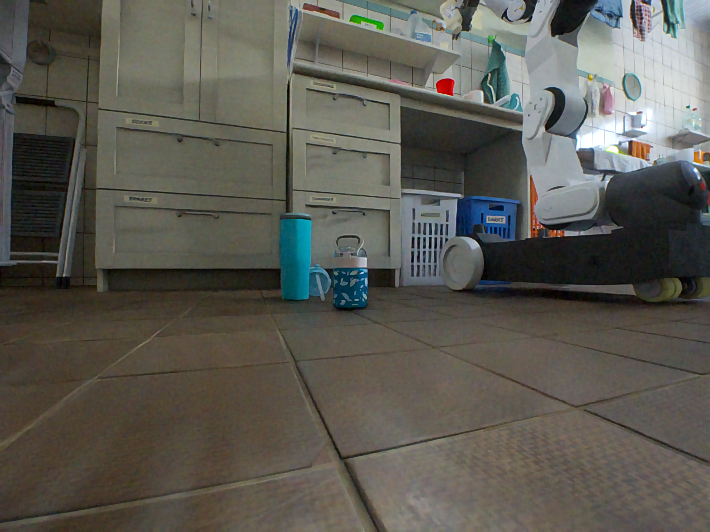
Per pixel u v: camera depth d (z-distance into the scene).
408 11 1.938
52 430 0.155
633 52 2.710
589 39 2.509
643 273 0.686
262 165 1.217
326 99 1.216
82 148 1.322
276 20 1.227
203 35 1.138
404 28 1.927
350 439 0.152
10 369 0.246
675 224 0.689
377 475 0.125
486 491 0.115
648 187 0.743
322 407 0.187
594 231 2.504
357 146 1.250
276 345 0.338
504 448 0.144
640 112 2.653
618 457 0.135
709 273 0.720
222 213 1.169
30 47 1.285
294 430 0.161
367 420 0.171
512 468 0.129
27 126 1.308
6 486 0.113
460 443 0.148
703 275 0.708
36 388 0.209
